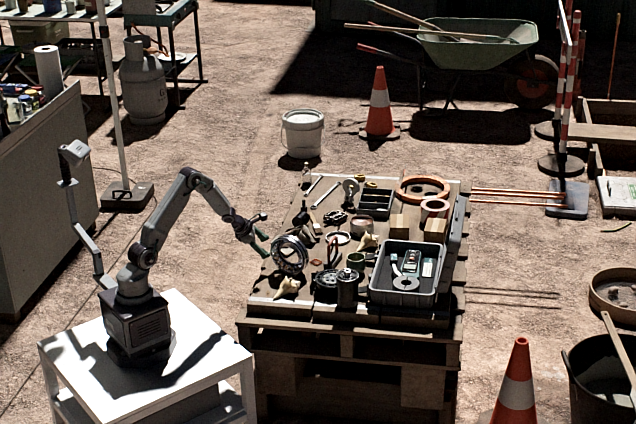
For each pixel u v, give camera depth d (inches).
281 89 259.71
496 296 160.11
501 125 231.95
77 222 126.36
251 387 119.46
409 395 121.19
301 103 249.22
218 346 119.21
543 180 202.26
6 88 154.21
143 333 113.29
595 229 181.43
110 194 194.74
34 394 138.12
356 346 121.72
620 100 235.59
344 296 117.99
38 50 165.96
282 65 279.44
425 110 242.57
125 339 112.62
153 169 211.74
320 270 128.30
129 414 107.86
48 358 118.11
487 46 224.91
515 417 121.46
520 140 222.93
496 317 154.24
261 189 200.96
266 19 327.54
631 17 291.54
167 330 115.58
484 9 299.69
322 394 130.00
